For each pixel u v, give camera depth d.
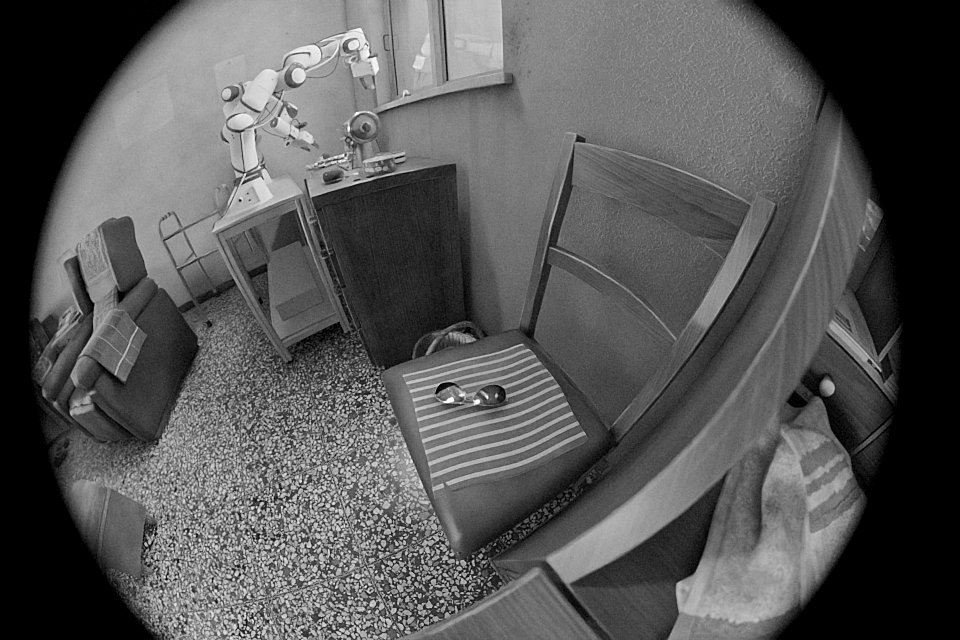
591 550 0.095
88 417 0.491
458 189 0.934
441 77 0.864
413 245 0.877
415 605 0.532
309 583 0.545
